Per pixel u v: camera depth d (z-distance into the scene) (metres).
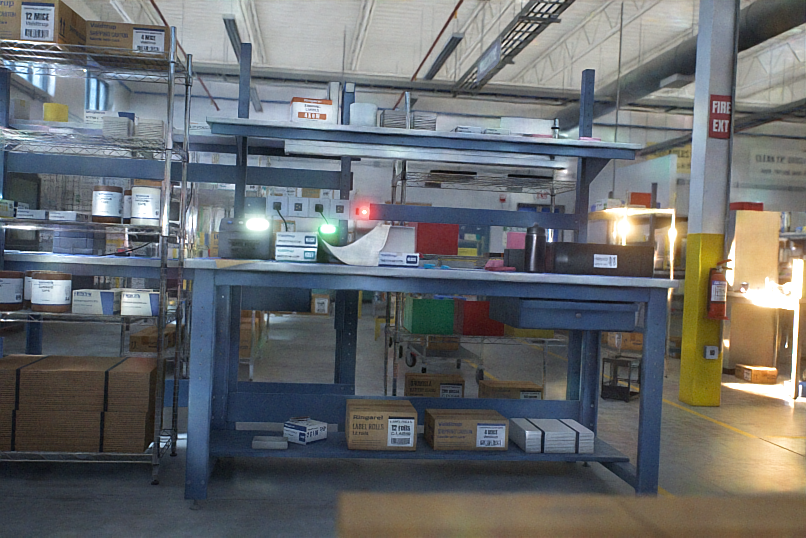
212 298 2.829
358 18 11.968
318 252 3.087
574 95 11.183
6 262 3.723
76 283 11.341
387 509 1.048
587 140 3.440
